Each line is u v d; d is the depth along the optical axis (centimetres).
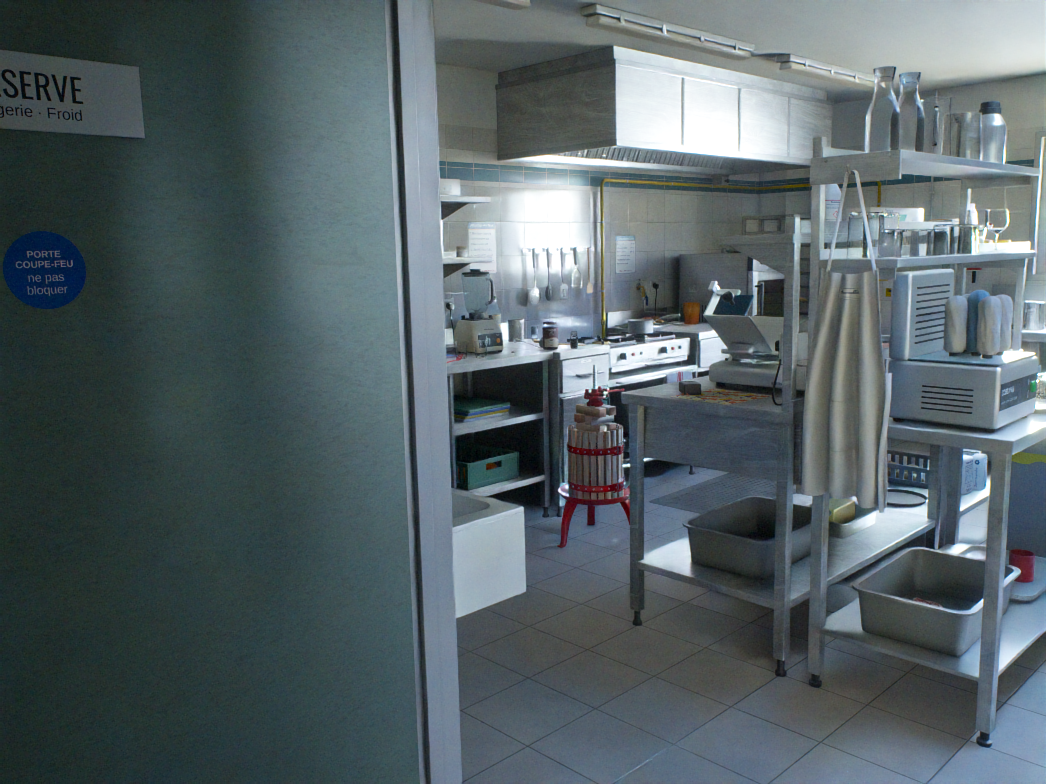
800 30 437.4
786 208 709.8
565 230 573.7
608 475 433.1
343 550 138.7
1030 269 591.2
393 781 150.3
